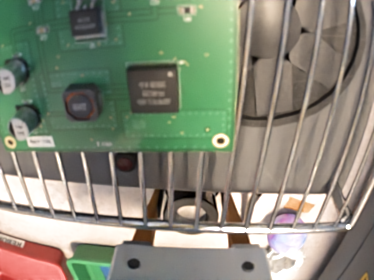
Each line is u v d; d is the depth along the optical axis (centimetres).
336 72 13.5
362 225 23.4
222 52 10.0
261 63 13.5
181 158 16.9
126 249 14.8
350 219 14.8
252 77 14.1
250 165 17.0
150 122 11.6
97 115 10.8
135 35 9.8
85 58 10.3
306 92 10.8
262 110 14.8
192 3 9.1
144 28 9.6
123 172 17.6
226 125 11.5
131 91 10.3
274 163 16.9
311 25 12.3
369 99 14.3
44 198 27.2
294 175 17.3
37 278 36.2
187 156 16.8
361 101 10.8
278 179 17.5
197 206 14.1
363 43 12.3
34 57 10.2
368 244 21.6
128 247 15.0
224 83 10.6
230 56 10.1
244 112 15.2
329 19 12.1
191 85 10.7
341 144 16.0
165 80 10.1
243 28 12.4
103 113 11.4
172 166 12.9
